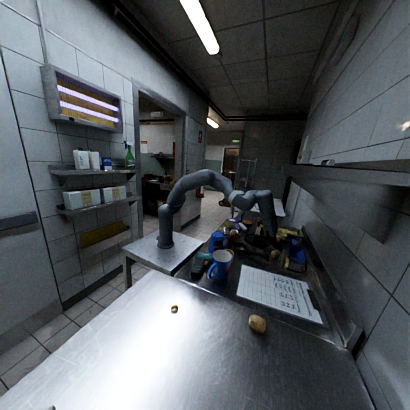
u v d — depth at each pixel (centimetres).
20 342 114.4
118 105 136.9
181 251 109.1
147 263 97.8
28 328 117.8
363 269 50.9
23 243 106.7
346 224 66.6
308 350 43.8
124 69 147.5
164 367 37.8
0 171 91.9
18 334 113.1
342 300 53.2
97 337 42.7
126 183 173.4
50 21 98.4
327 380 37.8
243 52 194.8
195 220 373.3
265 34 166.3
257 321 46.2
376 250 47.1
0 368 100.3
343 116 94.5
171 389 34.2
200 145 323.0
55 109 100.7
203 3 138.5
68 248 132.1
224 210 474.5
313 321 54.0
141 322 47.5
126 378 35.4
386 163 49.3
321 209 99.1
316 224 102.6
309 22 148.0
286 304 59.9
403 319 35.1
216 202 561.6
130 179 177.3
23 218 102.9
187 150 276.6
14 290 107.0
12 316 108.6
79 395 32.3
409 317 34.0
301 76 234.9
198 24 148.6
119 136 155.2
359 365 44.6
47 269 122.1
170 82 207.5
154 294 57.6
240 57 204.3
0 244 97.2
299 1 130.2
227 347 42.9
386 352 37.5
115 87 142.6
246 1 133.7
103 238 157.8
